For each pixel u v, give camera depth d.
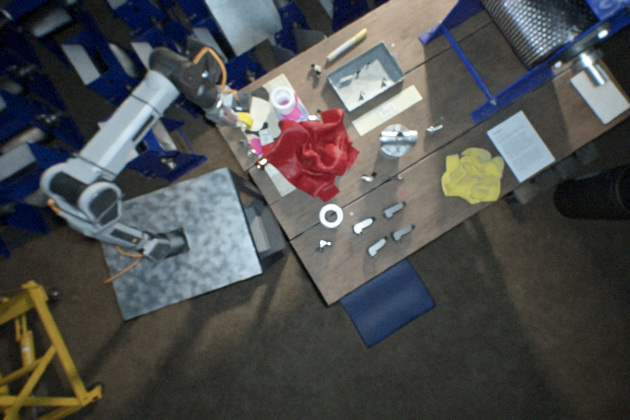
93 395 1.455
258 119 0.762
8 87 1.420
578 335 1.548
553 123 0.760
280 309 1.564
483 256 1.578
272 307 1.565
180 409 1.531
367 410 1.527
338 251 0.739
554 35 0.542
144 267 0.798
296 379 1.539
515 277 1.570
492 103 0.760
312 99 0.767
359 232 0.722
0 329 1.524
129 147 0.445
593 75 0.571
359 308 1.534
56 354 1.552
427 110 0.763
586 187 1.396
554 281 1.568
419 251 1.582
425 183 0.750
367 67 0.770
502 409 1.524
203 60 0.516
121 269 0.798
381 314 1.528
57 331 1.448
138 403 1.534
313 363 1.544
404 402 1.529
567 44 0.535
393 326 1.518
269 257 0.968
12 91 1.442
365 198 0.748
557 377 1.534
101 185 0.413
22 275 1.581
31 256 1.588
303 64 0.773
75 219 0.471
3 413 1.533
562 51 0.595
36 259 1.587
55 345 1.411
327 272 0.736
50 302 1.509
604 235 1.583
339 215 0.708
